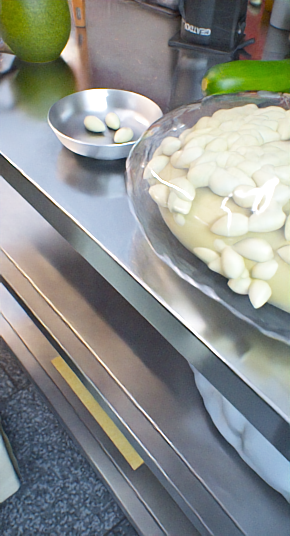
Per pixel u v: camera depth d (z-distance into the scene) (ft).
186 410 2.231
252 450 1.816
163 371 2.374
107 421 3.284
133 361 2.408
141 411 2.226
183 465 2.054
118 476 3.039
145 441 2.120
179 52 2.220
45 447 3.618
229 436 2.068
